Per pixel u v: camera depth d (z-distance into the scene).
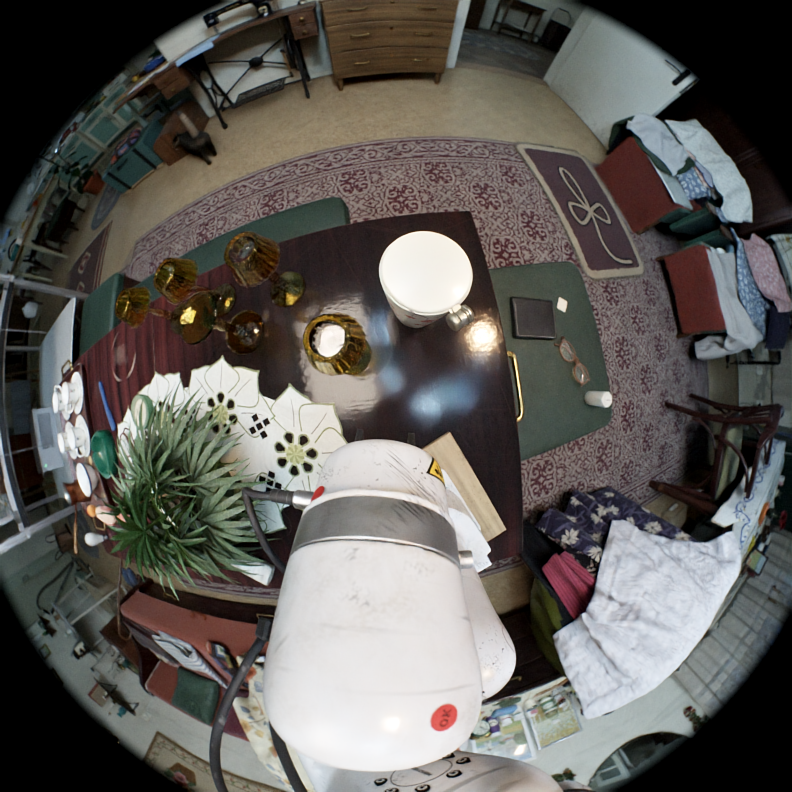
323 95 0.788
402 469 0.131
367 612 0.059
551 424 0.563
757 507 0.292
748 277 0.386
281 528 0.380
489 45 0.680
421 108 0.831
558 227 0.919
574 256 0.934
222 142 0.793
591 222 0.912
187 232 0.852
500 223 0.913
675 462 1.059
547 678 0.547
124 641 0.494
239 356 0.355
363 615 0.058
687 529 1.148
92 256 0.784
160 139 0.502
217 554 0.272
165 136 0.507
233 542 0.285
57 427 0.674
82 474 0.319
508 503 0.389
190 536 0.220
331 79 0.763
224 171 0.828
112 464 0.337
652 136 0.374
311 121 0.818
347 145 0.848
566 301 0.535
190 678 0.550
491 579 1.061
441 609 0.066
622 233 0.919
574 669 0.334
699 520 1.157
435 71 0.667
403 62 0.587
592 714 0.181
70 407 0.321
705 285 0.627
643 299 0.961
